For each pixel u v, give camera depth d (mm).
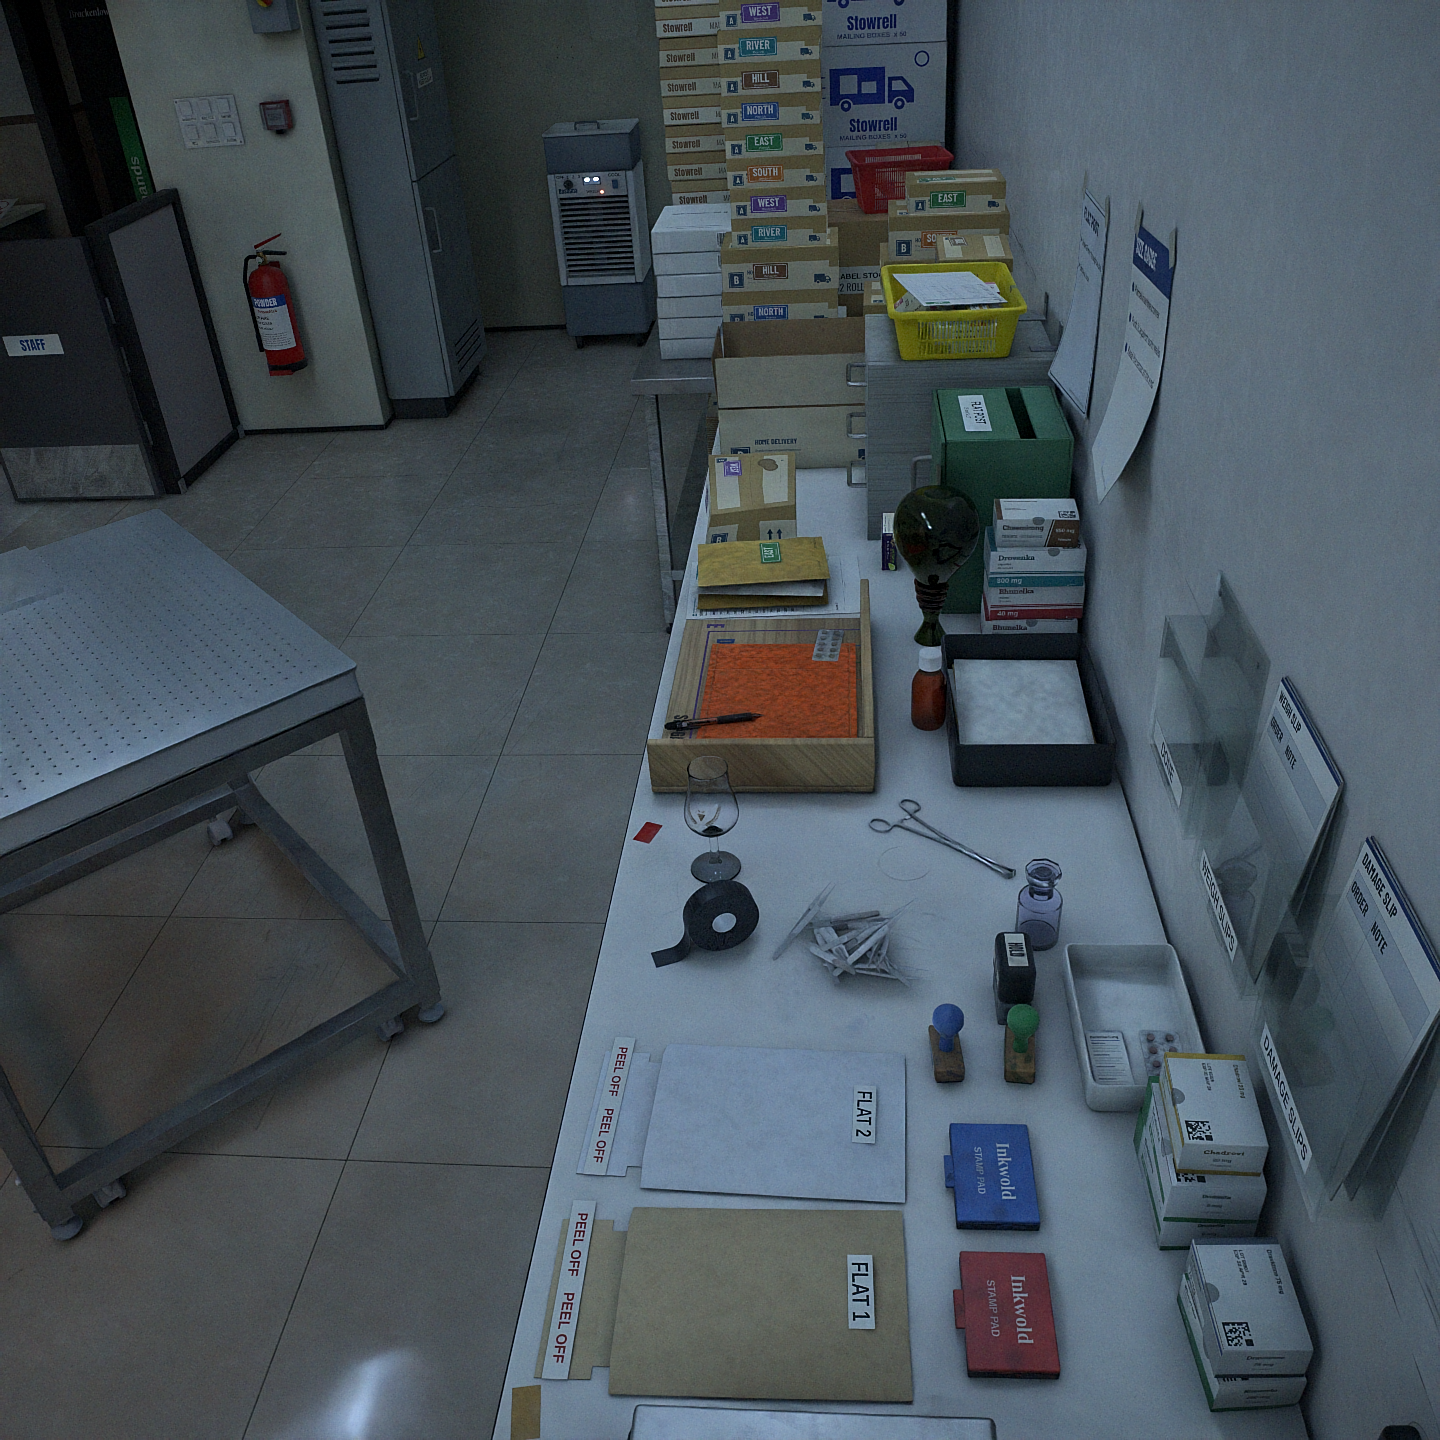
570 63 5475
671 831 1648
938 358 2138
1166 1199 1066
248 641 2057
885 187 3348
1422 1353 788
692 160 3654
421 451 4890
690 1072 1292
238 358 4994
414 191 4683
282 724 1926
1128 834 1589
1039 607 1919
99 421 4495
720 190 3690
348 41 4402
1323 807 945
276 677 1955
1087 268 1893
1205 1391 998
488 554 4090
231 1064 2340
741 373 2505
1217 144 1222
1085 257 1908
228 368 5020
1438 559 774
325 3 4337
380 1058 2335
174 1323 1905
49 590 2236
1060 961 1413
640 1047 1345
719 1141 1219
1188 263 1339
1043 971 1402
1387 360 843
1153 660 1521
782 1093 1263
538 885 2719
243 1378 1826
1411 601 813
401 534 4259
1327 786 942
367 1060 2332
